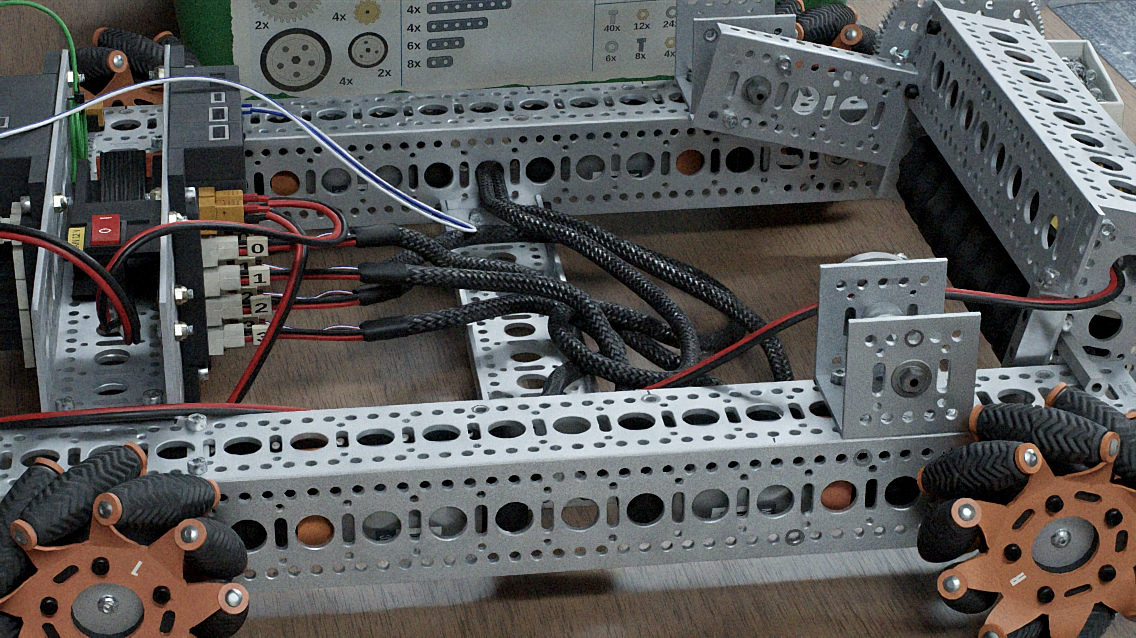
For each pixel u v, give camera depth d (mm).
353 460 913
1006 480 888
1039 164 1024
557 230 1138
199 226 953
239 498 905
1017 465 881
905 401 921
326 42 1365
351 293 1067
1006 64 1106
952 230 1100
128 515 845
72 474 856
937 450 932
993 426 906
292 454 915
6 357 1136
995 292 1044
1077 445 886
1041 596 910
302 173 1188
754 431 931
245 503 904
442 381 1117
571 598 962
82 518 852
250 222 1033
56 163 1040
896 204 1286
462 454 918
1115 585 916
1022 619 914
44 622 864
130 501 846
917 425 926
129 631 874
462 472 910
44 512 844
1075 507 898
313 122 1193
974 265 1076
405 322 1066
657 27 1403
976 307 1061
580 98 1223
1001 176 1057
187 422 931
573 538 929
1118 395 956
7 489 892
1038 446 893
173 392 936
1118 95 1360
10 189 1033
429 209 1142
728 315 1116
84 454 915
